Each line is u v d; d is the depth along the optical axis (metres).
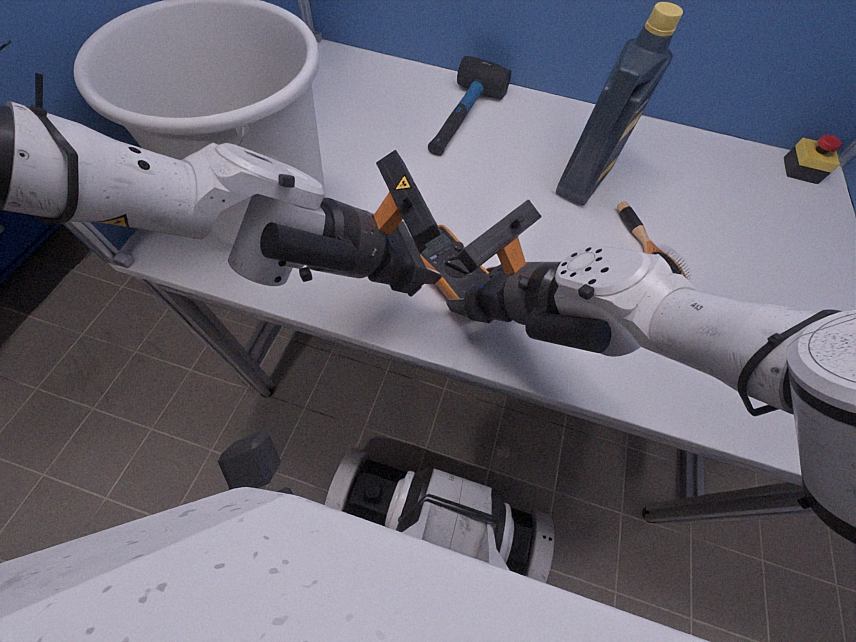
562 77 0.959
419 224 0.454
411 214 0.461
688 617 1.105
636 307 0.363
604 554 1.165
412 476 0.669
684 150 0.922
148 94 0.609
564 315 0.458
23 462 1.190
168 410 1.287
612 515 1.217
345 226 0.456
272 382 1.305
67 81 0.552
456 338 0.658
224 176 0.345
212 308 1.470
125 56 0.564
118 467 1.199
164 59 0.611
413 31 0.970
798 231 0.820
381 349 0.651
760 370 0.275
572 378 0.636
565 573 1.137
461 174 0.841
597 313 0.433
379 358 1.415
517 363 0.643
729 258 0.775
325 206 0.467
